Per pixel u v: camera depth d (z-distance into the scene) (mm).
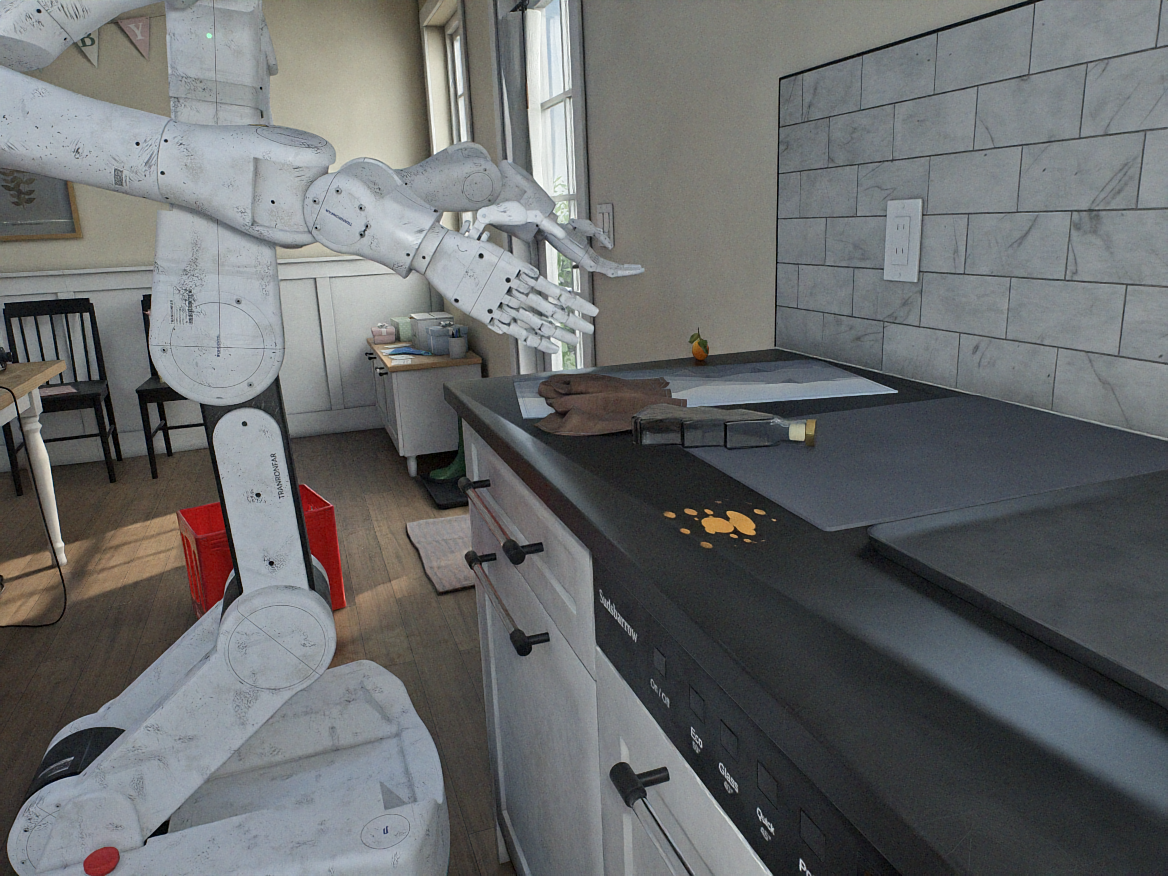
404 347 4204
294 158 773
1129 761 373
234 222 802
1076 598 520
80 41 4044
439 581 2766
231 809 1282
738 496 744
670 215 1913
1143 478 711
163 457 4498
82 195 4201
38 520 3563
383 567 2925
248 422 1088
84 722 1233
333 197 775
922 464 803
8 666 2345
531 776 1208
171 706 1101
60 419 4386
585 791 908
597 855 893
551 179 3137
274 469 1112
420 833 1120
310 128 4491
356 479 3964
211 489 3899
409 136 4673
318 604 1146
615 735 781
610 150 2205
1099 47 879
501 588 1248
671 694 636
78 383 4226
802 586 560
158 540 3272
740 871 557
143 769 1107
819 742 400
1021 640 480
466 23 3544
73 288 4264
